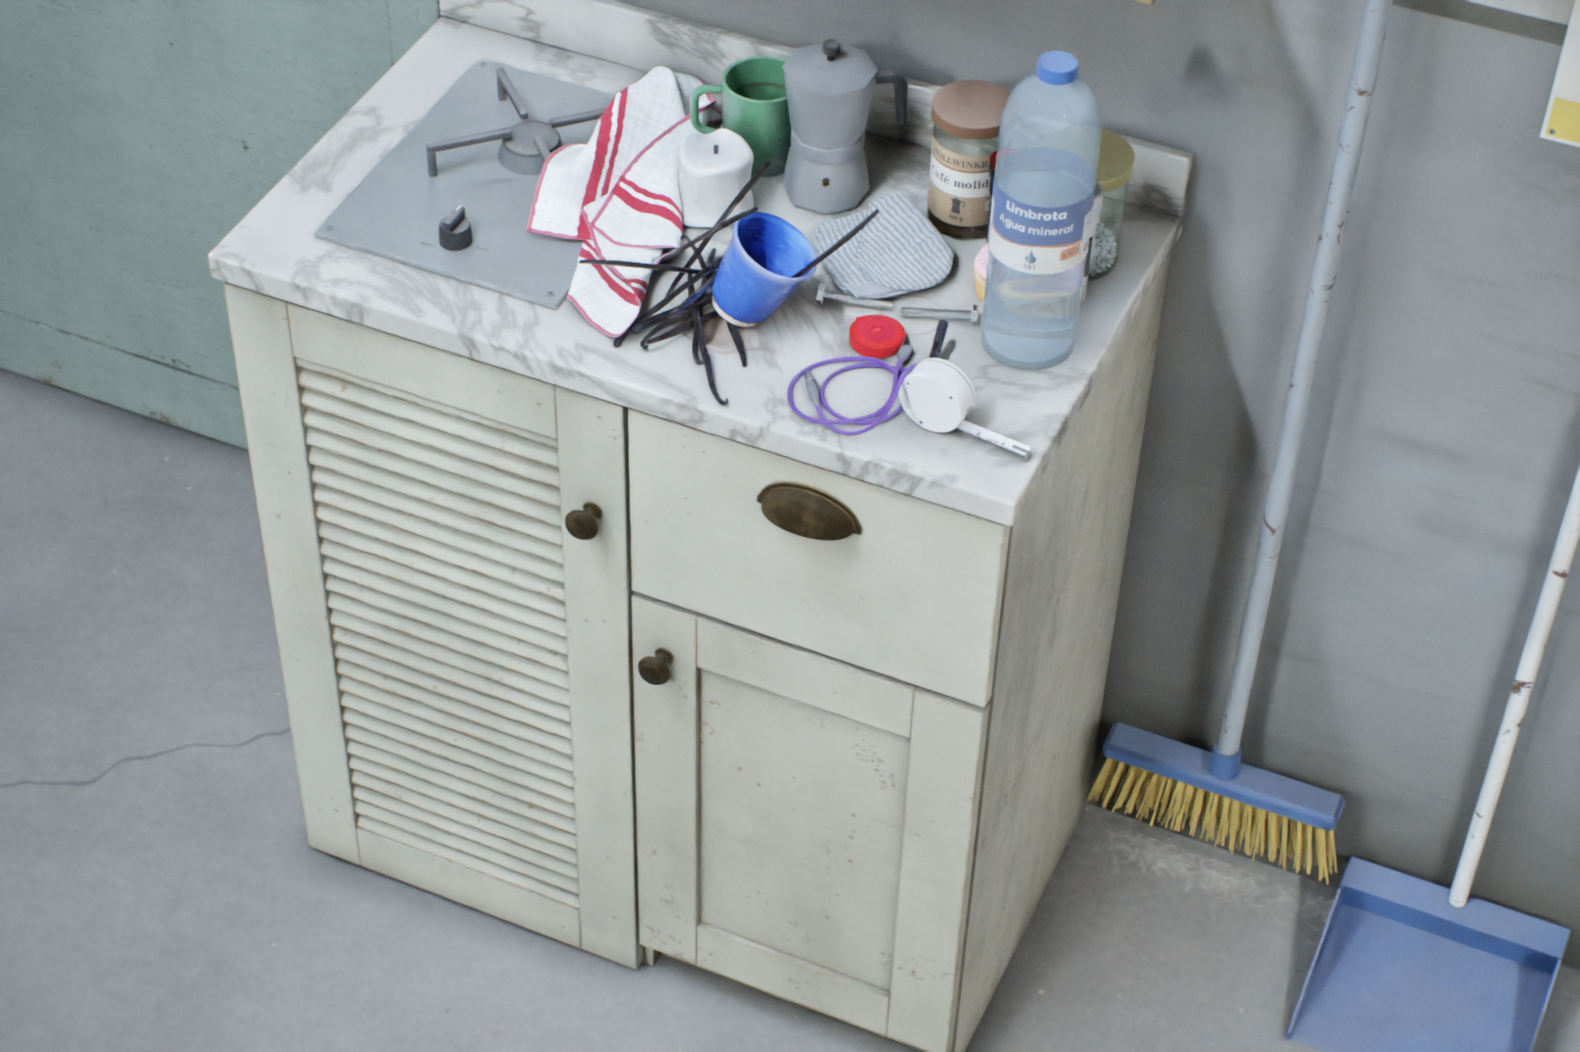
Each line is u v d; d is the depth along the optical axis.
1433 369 2.706
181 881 3.235
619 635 2.759
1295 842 3.149
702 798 2.888
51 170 3.564
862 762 2.739
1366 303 2.689
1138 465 2.950
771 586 2.615
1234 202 2.678
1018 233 2.425
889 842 2.803
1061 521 2.654
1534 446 2.714
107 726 3.409
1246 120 2.612
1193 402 2.862
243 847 3.273
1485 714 2.970
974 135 2.577
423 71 2.865
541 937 3.181
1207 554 2.991
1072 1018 3.107
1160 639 3.104
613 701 2.833
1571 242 2.548
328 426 2.747
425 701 2.977
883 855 2.821
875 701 2.659
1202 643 3.080
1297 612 2.990
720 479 2.549
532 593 2.789
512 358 2.554
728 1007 3.113
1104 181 2.539
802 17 2.754
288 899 3.218
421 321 2.575
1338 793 3.143
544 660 2.842
